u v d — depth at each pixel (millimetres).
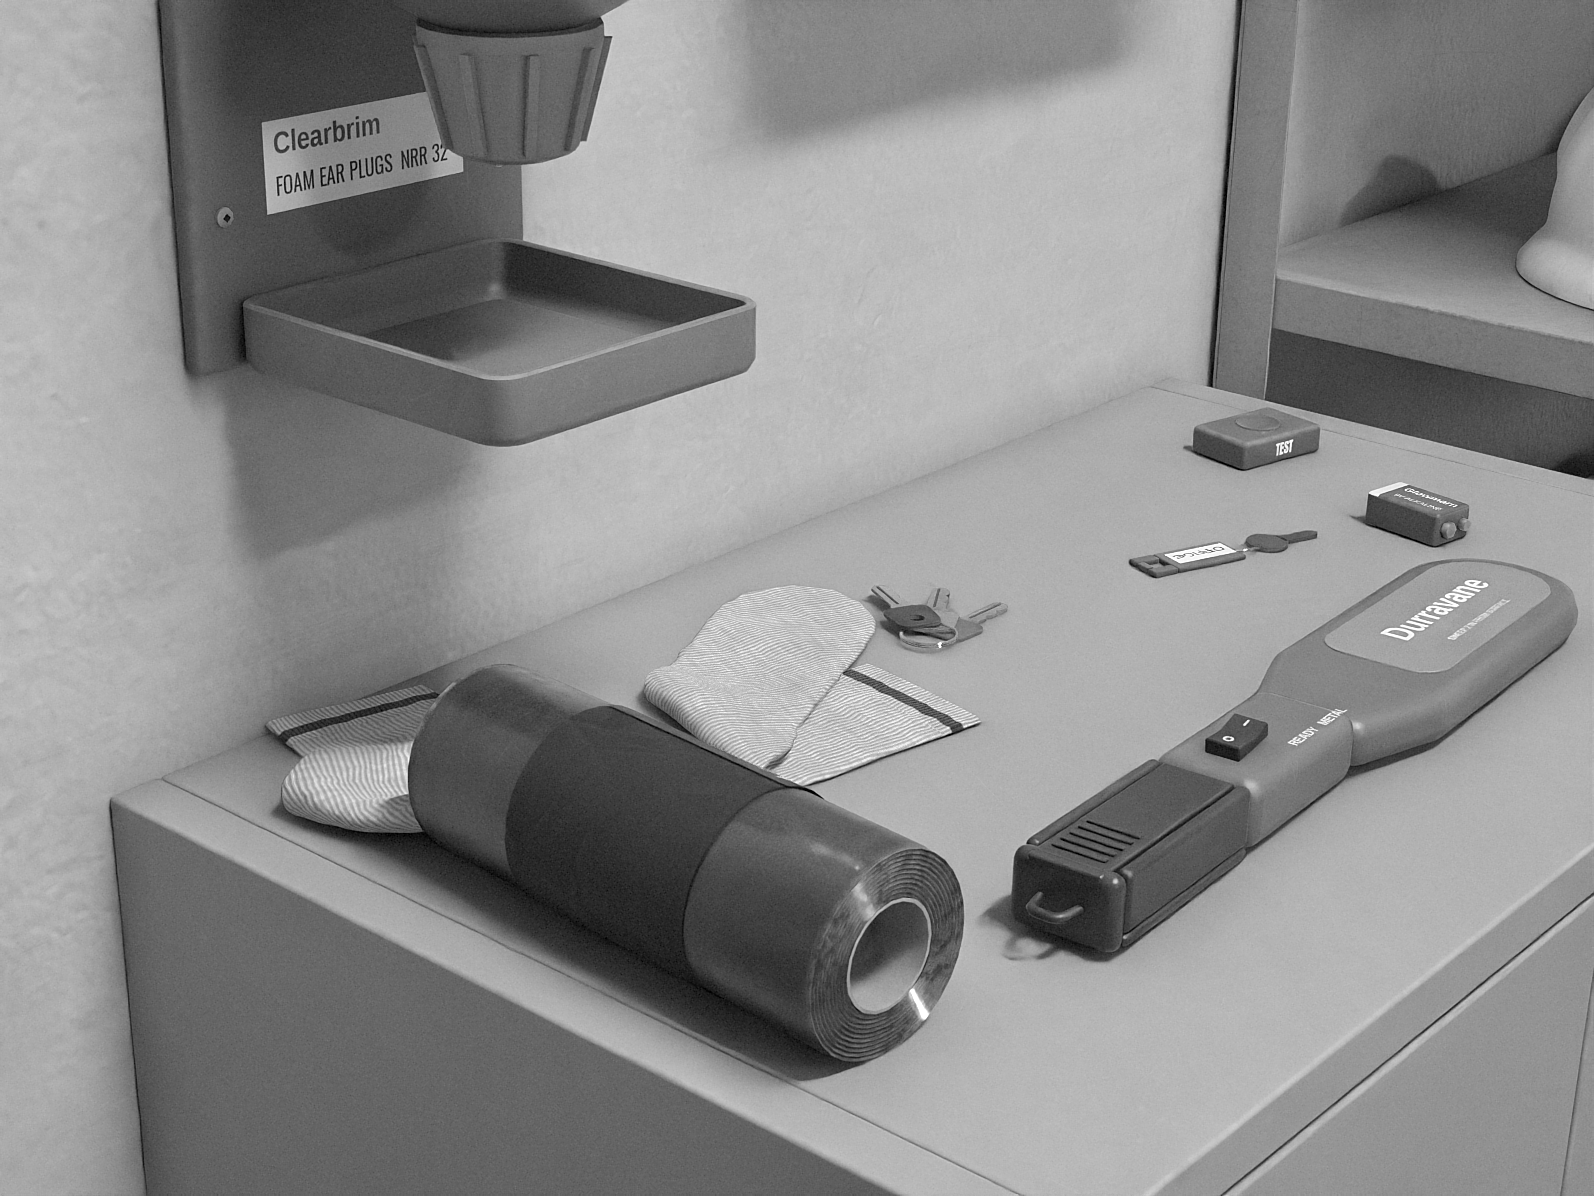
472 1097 918
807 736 1074
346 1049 962
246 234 989
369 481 1085
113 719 1015
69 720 999
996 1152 806
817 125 1245
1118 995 893
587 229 1145
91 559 988
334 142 1009
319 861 975
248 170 982
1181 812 951
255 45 969
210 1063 1028
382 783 1010
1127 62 1431
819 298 1280
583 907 895
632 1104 859
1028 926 937
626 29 1131
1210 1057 858
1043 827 1009
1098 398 1497
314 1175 1001
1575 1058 1048
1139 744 1079
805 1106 828
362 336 1029
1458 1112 965
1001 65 1344
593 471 1188
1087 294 1460
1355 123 1643
